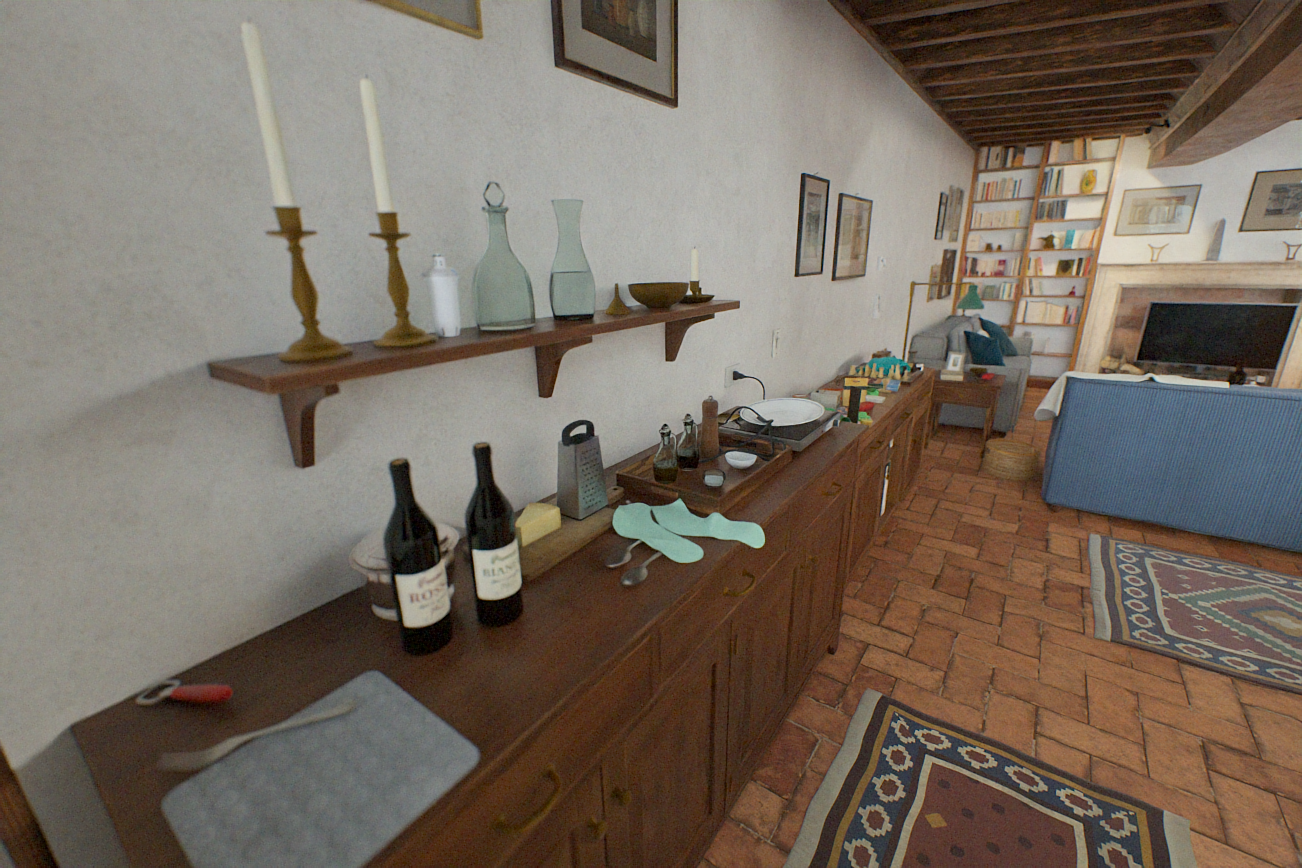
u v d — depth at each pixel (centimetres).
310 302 75.0
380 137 79.3
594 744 84.1
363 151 88.1
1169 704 183.4
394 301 85.7
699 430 169.7
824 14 220.1
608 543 112.5
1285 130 467.7
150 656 76.6
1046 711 181.9
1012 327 601.3
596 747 84.7
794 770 163.2
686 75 153.5
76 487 67.7
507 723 69.2
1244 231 494.9
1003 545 284.5
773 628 145.8
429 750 65.2
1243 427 258.9
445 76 97.0
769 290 221.6
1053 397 308.2
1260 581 247.8
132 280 68.6
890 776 159.8
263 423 83.0
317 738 67.2
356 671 78.8
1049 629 220.9
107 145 64.9
